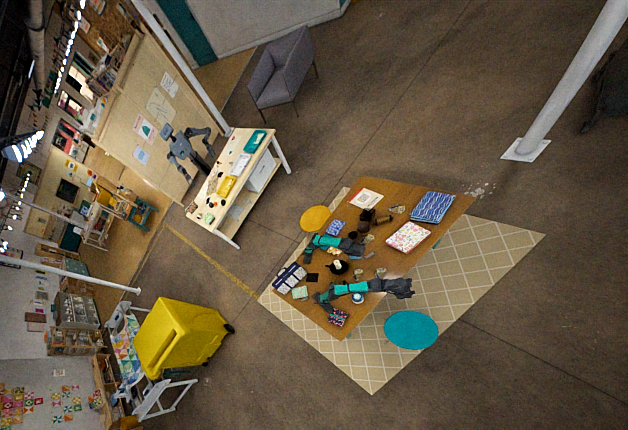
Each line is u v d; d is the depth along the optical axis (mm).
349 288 1255
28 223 9681
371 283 1173
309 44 2659
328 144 2732
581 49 977
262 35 3942
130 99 3200
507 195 1591
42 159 14880
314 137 2894
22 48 7586
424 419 1674
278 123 3394
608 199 1259
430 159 1975
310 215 2239
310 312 1796
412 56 2236
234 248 3505
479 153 1744
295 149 3071
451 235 1776
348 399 2055
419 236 1361
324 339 2310
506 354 1454
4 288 6138
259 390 2707
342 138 2618
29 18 3579
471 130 1804
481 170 1719
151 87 3251
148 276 5296
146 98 3300
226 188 2804
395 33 2402
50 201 9662
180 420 3548
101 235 7689
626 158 1226
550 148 1471
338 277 1700
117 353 3587
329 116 2798
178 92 3479
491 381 1477
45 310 6354
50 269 3947
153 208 5460
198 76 5707
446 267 1761
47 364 4869
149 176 4028
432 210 1319
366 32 2656
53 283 7743
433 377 1689
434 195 1325
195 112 3798
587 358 1218
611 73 1181
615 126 1272
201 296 3817
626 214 1201
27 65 3877
